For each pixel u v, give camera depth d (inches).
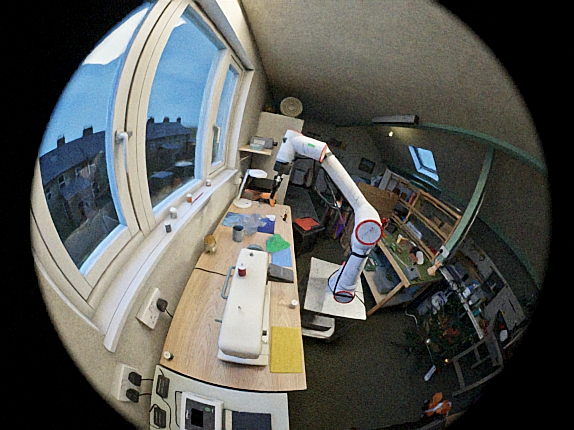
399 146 119.25
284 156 23.18
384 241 58.38
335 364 34.26
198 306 20.40
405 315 54.06
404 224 81.41
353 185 25.84
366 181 179.91
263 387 11.82
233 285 15.72
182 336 14.63
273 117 70.74
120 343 4.58
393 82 26.70
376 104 51.18
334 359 36.05
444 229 52.72
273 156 82.65
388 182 101.84
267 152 52.14
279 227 48.04
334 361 35.33
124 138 7.47
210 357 13.71
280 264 34.86
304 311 31.80
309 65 35.22
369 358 35.72
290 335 20.69
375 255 75.65
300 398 22.43
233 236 36.67
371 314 53.11
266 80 54.64
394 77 23.80
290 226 50.07
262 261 20.18
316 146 21.38
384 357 35.23
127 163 9.09
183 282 24.85
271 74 49.01
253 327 12.09
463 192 62.93
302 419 15.16
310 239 76.76
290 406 19.52
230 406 7.60
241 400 9.03
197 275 25.67
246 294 15.21
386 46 12.91
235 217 46.47
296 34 18.08
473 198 32.08
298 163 182.00
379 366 31.91
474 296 24.92
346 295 27.79
